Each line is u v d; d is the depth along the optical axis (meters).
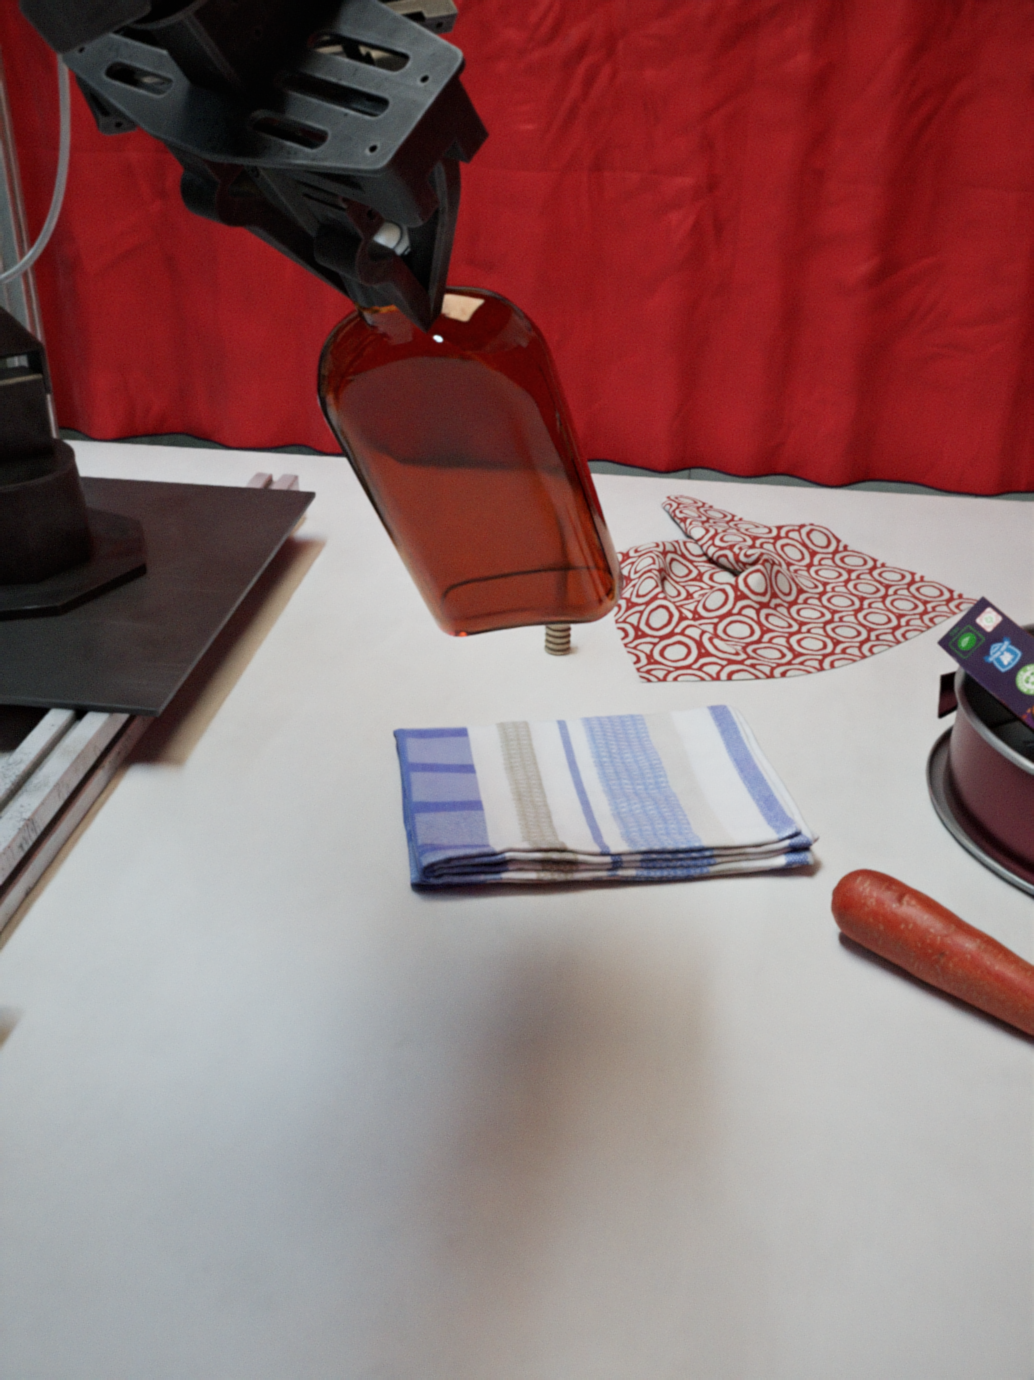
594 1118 0.598
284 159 0.370
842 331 1.242
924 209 1.201
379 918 0.717
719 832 0.760
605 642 1.009
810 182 1.194
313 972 0.679
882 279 1.220
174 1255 0.531
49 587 0.943
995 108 1.150
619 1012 0.658
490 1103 0.604
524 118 1.189
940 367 1.265
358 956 0.690
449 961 0.688
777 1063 0.630
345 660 0.974
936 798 0.829
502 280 1.264
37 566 0.945
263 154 0.374
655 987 0.674
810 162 1.185
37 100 1.245
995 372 1.241
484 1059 0.628
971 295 1.221
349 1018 0.650
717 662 0.971
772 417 1.303
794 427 1.312
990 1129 0.597
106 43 0.422
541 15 1.147
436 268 0.453
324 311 1.295
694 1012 0.659
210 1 0.362
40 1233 0.539
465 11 1.172
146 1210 0.550
